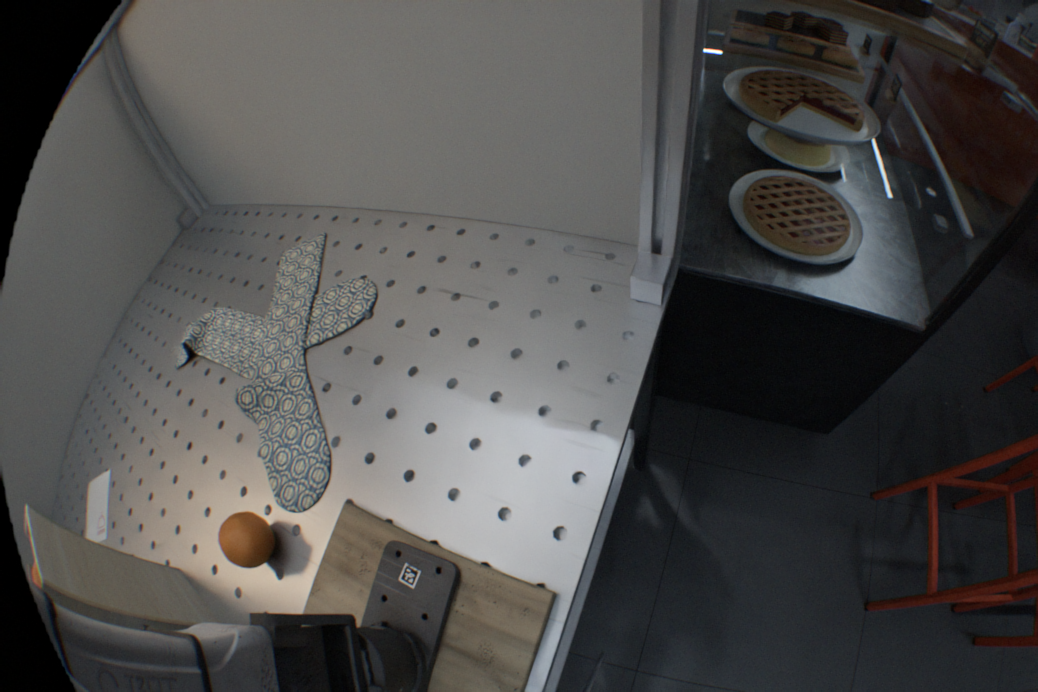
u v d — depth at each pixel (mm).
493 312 439
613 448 367
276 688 132
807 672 890
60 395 319
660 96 277
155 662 68
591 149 376
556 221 479
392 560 296
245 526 277
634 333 423
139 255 494
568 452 366
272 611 284
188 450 358
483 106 354
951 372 1302
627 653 938
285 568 306
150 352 436
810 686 871
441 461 361
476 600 293
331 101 366
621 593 1013
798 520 1089
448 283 461
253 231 549
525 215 483
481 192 465
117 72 214
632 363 407
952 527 1043
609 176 401
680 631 963
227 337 433
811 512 1098
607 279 457
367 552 307
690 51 235
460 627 282
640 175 345
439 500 344
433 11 263
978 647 853
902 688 834
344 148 435
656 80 262
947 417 1219
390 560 296
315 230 529
